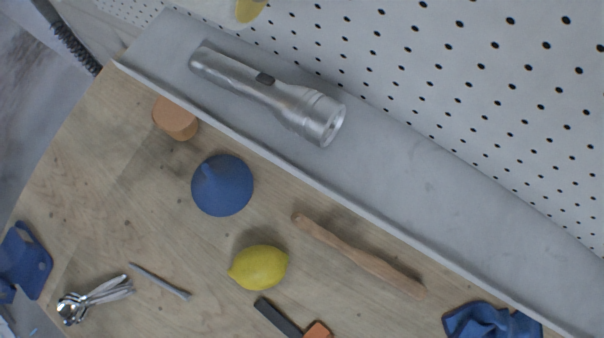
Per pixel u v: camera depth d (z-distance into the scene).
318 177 0.335
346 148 0.342
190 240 0.650
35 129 1.750
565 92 0.179
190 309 0.614
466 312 0.591
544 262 0.303
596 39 0.131
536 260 0.304
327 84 0.362
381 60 0.279
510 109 0.231
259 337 0.598
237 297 0.619
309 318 0.606
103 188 0.683
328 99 0.313
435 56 0.236
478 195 0.326
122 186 0.683
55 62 1.885
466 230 0.317
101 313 0.610
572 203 0.265
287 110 0.313
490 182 0.329
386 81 0.302
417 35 0.228
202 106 0.360
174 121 0.621
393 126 0.347
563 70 0.166
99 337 0.595
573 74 0.163
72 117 0.736
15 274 0.567
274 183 0.676
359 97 0.354
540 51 0.169
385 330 0.594
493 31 0.182
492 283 0.301
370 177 0.334
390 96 0.319
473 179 0.330
